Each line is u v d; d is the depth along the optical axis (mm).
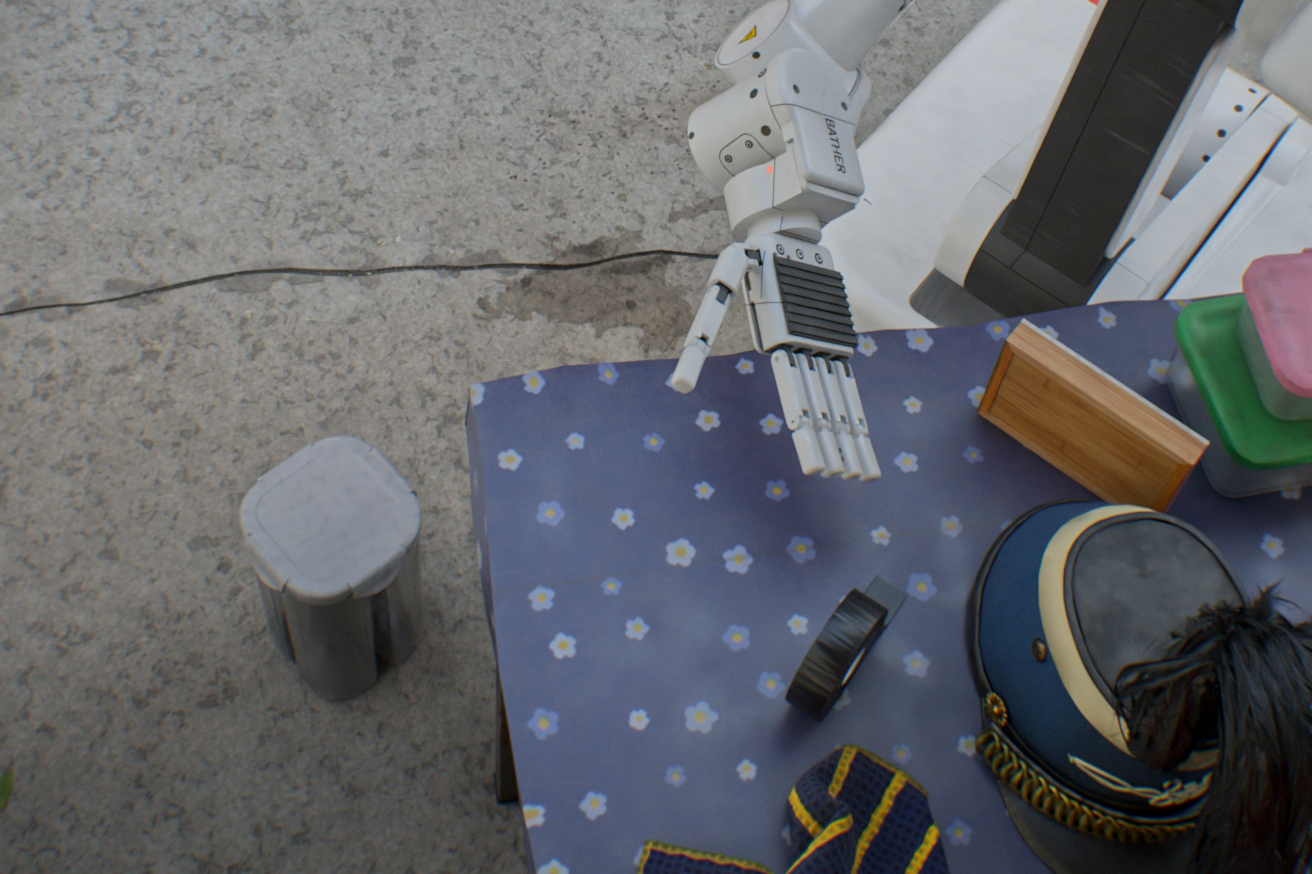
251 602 2036
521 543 1279
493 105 2487
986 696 1235
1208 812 1064
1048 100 2080
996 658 1224
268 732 1951
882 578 1289
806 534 1304
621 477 1317
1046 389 1306
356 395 2202
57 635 1993
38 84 2435
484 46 2548
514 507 1295
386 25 2553
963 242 1830
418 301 2289
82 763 1914
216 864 1866
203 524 2085
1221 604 1075
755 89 1312
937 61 2610
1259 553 1329
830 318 1286
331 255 2318
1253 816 1015
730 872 1143
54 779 1901
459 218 2370
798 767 1203
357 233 2341
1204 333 1352
